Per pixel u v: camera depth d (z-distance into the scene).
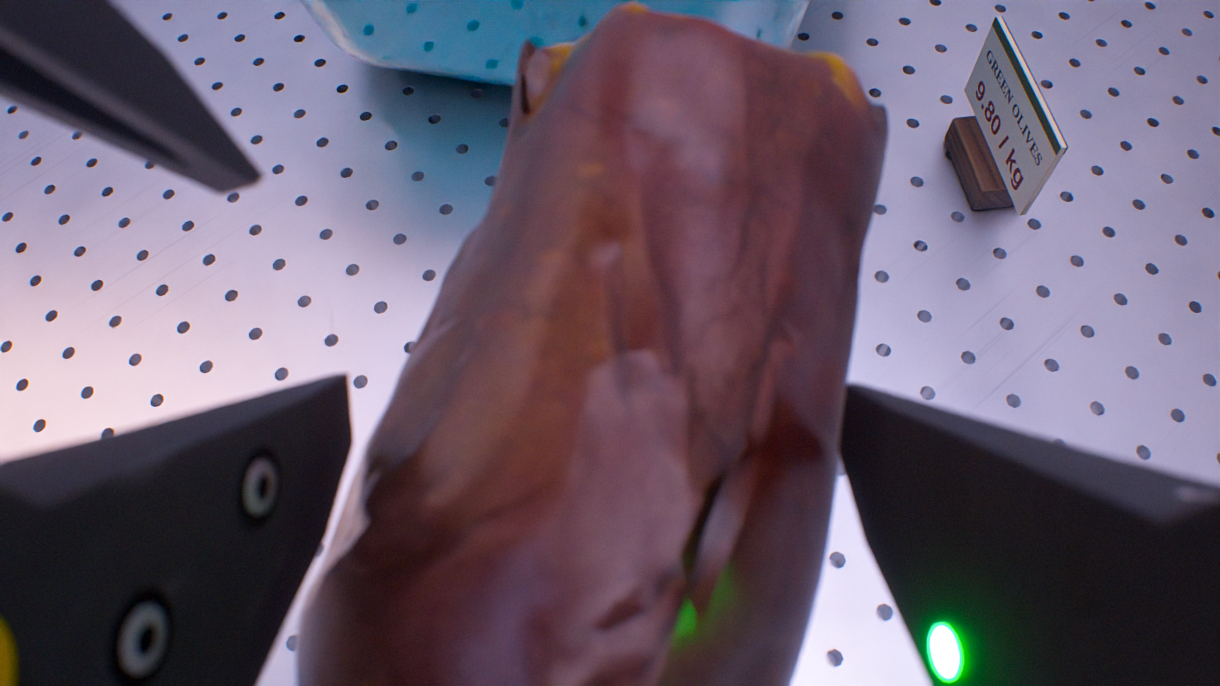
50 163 0.417
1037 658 0.070
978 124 0.379
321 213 0.392
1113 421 0.331
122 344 0.367
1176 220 0.372
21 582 0.052
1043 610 0.069
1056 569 0.068
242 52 0.443
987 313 0.355
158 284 0.380
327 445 0.100
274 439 0.086
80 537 0.058
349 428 0.110
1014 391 0.338
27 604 0.052
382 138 0.411
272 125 0.418
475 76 0.388
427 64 0.386
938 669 0.085
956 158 0.384
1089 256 0.365
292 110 0.422
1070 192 0.380
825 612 0.304
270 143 0.413
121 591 0.062
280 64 0.438
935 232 0.373
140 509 0.065
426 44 0.371
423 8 0.345
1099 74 0.412
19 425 0.351
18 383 0.361
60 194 0.407
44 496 0.056
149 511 0.066
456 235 0.383
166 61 0.073
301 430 0.092
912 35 0.427
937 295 0.359
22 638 0.052
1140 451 0.330
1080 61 0.417
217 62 0.441
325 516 0.100
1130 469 0.070
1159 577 0.056
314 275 0.377
